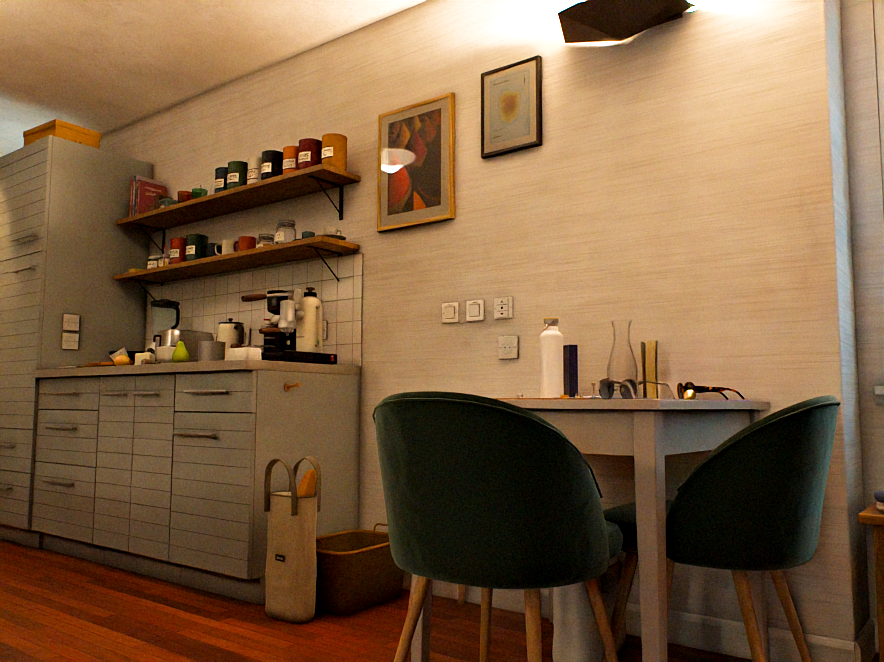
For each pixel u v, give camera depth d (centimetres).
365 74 332.6
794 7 222.8
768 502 159.6
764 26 227.8
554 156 269.7
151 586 297.1
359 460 316.8
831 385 209.0
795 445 160.1
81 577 311.8
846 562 203.4
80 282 396.3
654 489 156.6
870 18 237.0
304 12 323.8
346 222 332.8
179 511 295.0
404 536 156.3
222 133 395.4
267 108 373.7
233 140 389.0
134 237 422.7
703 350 231.5
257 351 286.7
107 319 407.3
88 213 401.9
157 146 433.7
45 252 382.7
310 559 250.6
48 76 388.6
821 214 213.9
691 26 241.9
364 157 329.0
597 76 261.5
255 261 353.6
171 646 224.0
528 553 142.9
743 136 229.1
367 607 267.1
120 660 211.6
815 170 215.8
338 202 336.9
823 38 217.2
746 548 159.9
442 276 297.0
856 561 210.3
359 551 260.4
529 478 142.1
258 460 273.5
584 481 147.7
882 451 225.8
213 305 387.3
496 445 141.9
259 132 376.1
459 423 144.0
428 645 196.3
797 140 219.4
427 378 297.6
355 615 257.8
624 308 248.6
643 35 252.0
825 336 210.8
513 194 279.3
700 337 232.4
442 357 293.8
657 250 243.1
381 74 326.5
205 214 387.5
